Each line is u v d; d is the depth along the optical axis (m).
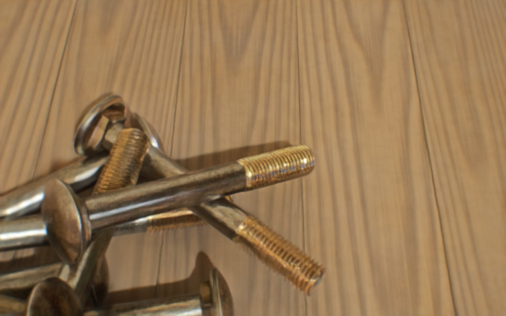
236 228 0.411
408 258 0.442
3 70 0.526
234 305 0.419
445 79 0.534
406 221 0.458
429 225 0.457
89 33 0.552
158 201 0.382
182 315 0.386
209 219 0.417
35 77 0.522
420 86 0.529
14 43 0.543
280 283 0.428
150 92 0.517
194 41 0.550
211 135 0.495
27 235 0.403
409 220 0.459
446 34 0.564
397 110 0.515
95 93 0.515
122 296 0.420
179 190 0.390
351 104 0.517
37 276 0.395
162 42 0.548
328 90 0.524
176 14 0.568
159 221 0.426
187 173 0.400
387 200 0.467
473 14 0.579
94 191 0.394
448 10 0.581
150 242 0.442
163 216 0.426
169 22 0.562
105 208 0.365
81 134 0.425
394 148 0.494
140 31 0.555
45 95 0.512
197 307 0.387
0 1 0.570
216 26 0.561
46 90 0.515
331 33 0.561
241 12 0.571
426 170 0.483
